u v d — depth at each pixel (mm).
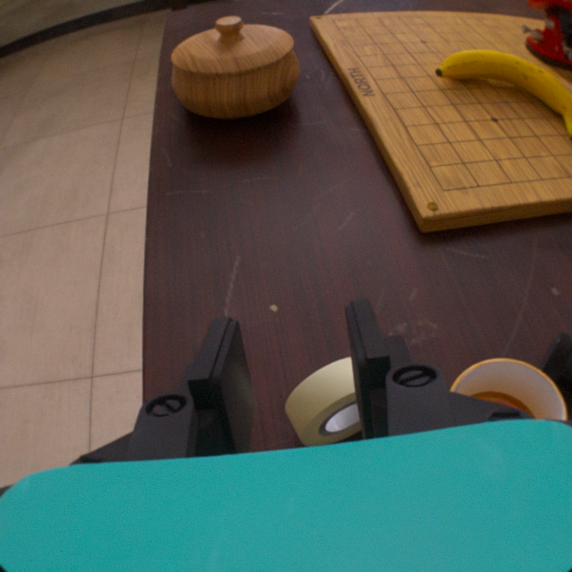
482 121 449
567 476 54
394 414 91
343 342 323
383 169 434
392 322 330
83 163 1759
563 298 332
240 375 138
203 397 112
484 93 485
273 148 463
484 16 648
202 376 112
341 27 609
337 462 69
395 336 135
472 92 486
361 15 638
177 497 64
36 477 73
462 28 608
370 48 561
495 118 452
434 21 623
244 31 488
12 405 1123
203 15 723
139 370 1180
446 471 61
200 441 106
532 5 527
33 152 1856
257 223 398
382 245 375
